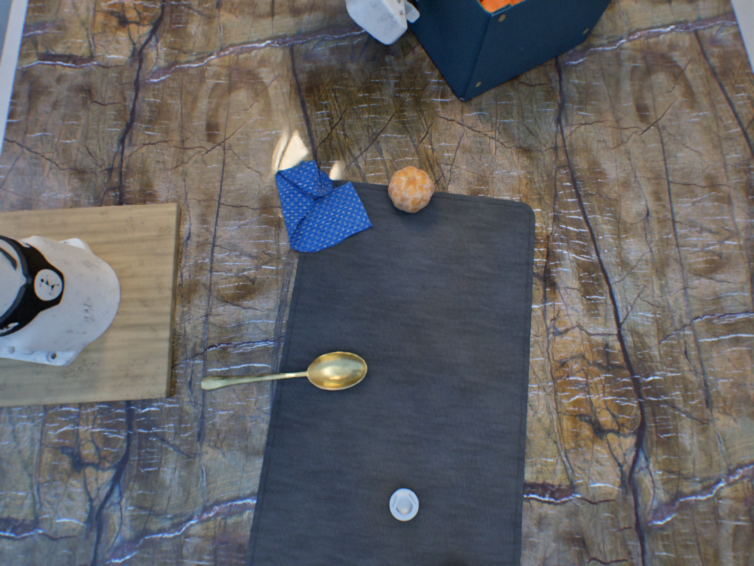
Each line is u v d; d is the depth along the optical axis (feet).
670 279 1.923
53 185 1.992
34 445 1.725
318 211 1.950
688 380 1.819
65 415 1.754
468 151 2.060
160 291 1.834
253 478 1.708
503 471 1.714
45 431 1.739
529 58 2.028
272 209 1.977
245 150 2.046
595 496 1.708
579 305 1.890
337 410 1.761
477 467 1.716
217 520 1.671
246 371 1.805
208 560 1.637
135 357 1.768
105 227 1.899
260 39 2.195
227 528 1.664
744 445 1.760
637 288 1.911
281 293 1.886
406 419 1.756
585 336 1.858
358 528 1.659
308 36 2.203
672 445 1.757
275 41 2.193
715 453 1.751
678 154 2.071
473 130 2.087
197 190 1.995
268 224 1.960
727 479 1.728
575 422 1.774
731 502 1.708
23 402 1.720
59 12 2.221
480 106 2.119
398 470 1.710
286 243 1.940
